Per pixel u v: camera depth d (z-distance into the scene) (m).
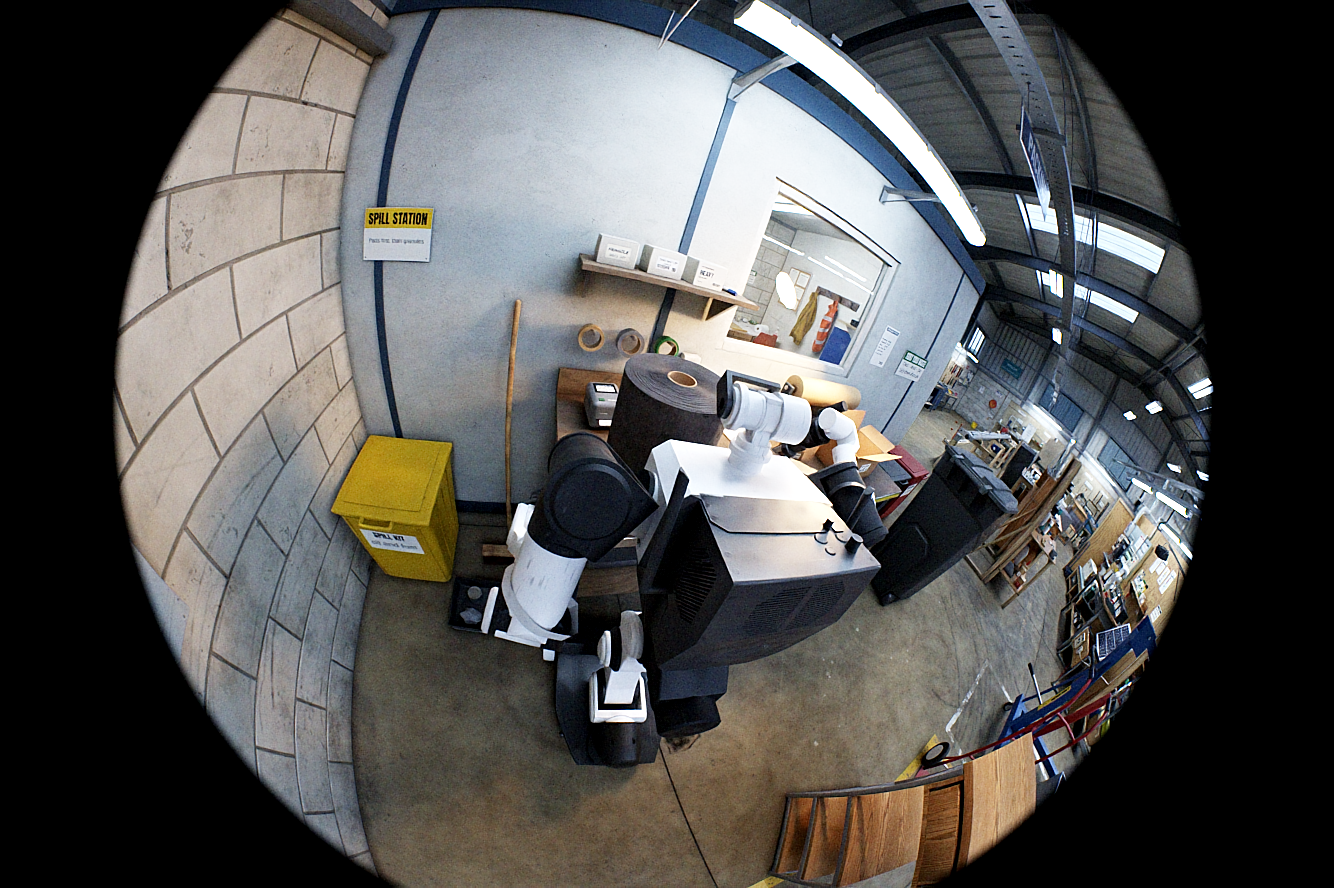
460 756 0.560
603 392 1.189
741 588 0.227
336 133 0.407
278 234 0.361
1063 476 1.671
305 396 0.651
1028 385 7.066
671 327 1.349
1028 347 7.015
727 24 2.239
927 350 2.061
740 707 1.066
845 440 0.837
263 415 0.434
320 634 0.503
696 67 0.735
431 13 0.307
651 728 0.828
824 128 0.955
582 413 1.260
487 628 0.343
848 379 1.911
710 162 0.976
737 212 1.125
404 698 0.654
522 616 0.324
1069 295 1.136
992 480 1.249
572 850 0.336
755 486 0.383
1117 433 3.005
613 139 0.853
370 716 0.493
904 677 1.192
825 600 0.267
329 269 0.675
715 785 0.703
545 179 0.873
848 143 1.000
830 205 1.188
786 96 0.835
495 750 0.648
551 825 0.424
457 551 1.372
